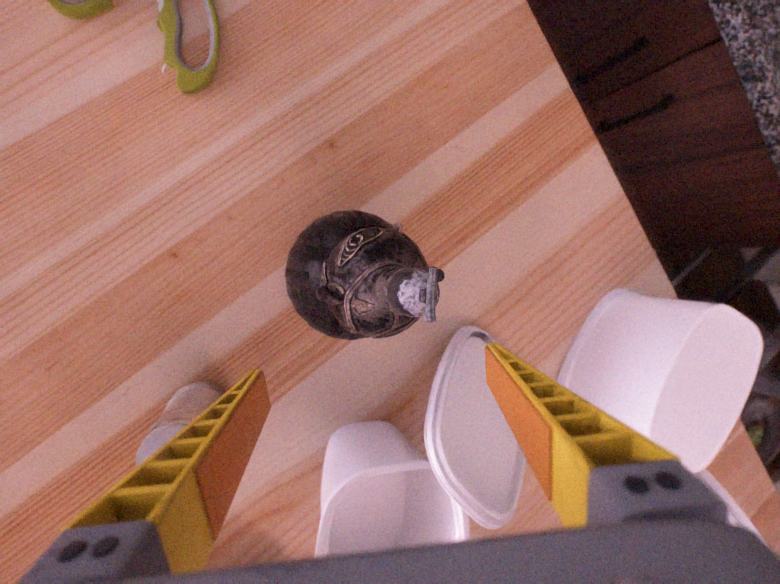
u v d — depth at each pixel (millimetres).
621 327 435
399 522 433
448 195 414
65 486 342
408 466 300
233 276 364
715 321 371
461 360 382
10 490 332
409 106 394
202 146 347
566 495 97
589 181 460
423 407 429
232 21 344
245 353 373
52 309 328
